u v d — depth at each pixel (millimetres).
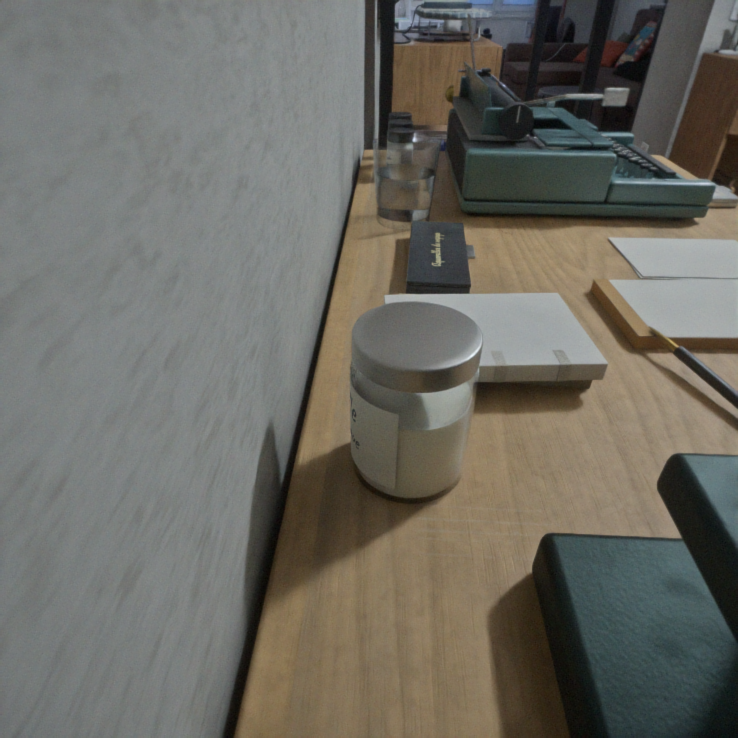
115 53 114
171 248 147
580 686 194
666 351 429
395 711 213
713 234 639
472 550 274
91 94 106
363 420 277
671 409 369
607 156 628
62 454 100
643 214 665
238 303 215
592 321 467
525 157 633
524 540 280
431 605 250
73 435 104
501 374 365
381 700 216
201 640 184
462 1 2389
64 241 99
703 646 203
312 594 254
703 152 2425
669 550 238
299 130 341
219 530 200
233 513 218
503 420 358
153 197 135
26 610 92
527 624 242
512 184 652
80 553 107
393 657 230
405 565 267
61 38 96
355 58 789
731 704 186
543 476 317
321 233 468
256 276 243
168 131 143
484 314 418
